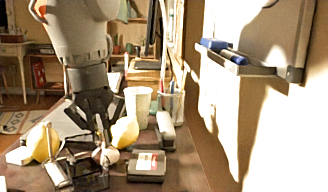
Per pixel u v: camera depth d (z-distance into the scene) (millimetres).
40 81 3697
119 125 651
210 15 938
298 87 384
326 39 325
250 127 559
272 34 442
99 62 561
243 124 599
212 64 897
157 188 531
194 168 607
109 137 601
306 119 363
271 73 416
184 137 763
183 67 1602
